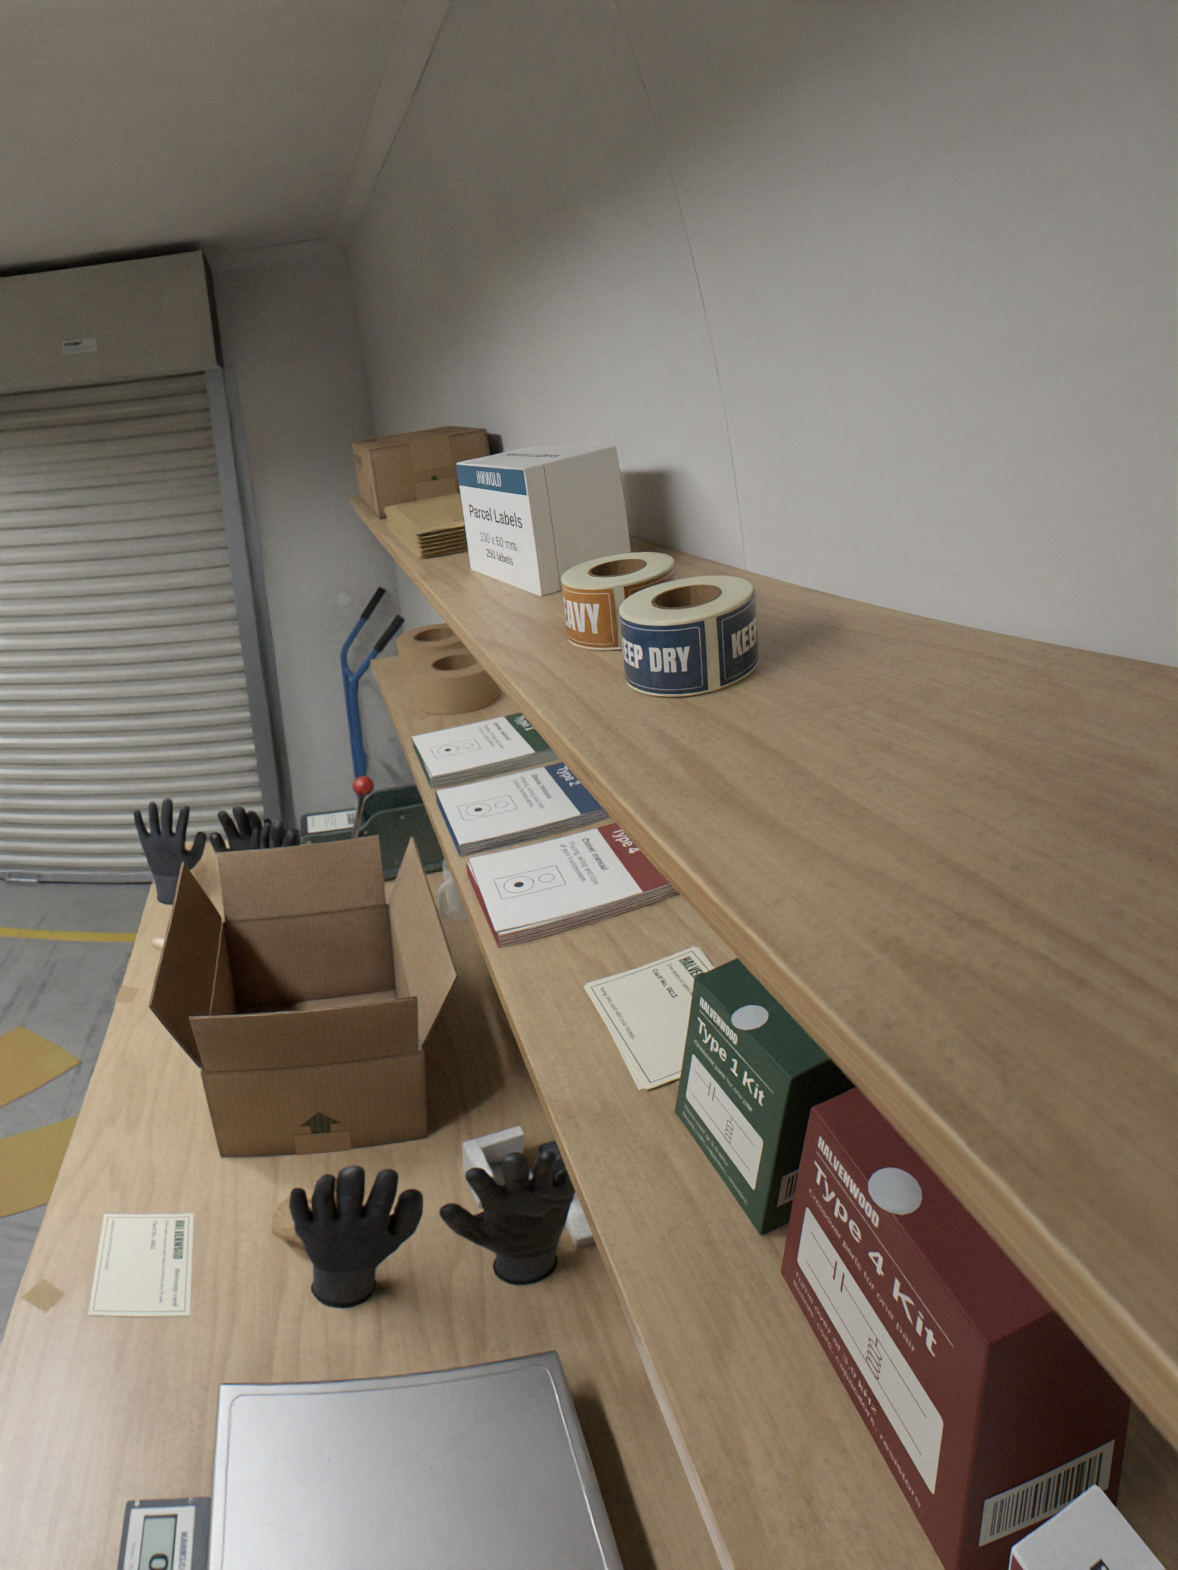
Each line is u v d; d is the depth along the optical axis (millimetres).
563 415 919
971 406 277
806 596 398
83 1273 269
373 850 890
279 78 1506
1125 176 176
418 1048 504
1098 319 193
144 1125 526
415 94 1514
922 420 317
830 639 321
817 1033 83
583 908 470
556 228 887
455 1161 394
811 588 412
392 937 803
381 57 1465
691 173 570
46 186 1965
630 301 709
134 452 2833
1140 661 129
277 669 2587
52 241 2519
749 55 466
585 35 730
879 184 351
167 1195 393
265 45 1362
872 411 363
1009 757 139
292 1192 306
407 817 1178
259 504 2777
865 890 123
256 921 852
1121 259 179
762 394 488
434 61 1332
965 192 282
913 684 230
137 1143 489
